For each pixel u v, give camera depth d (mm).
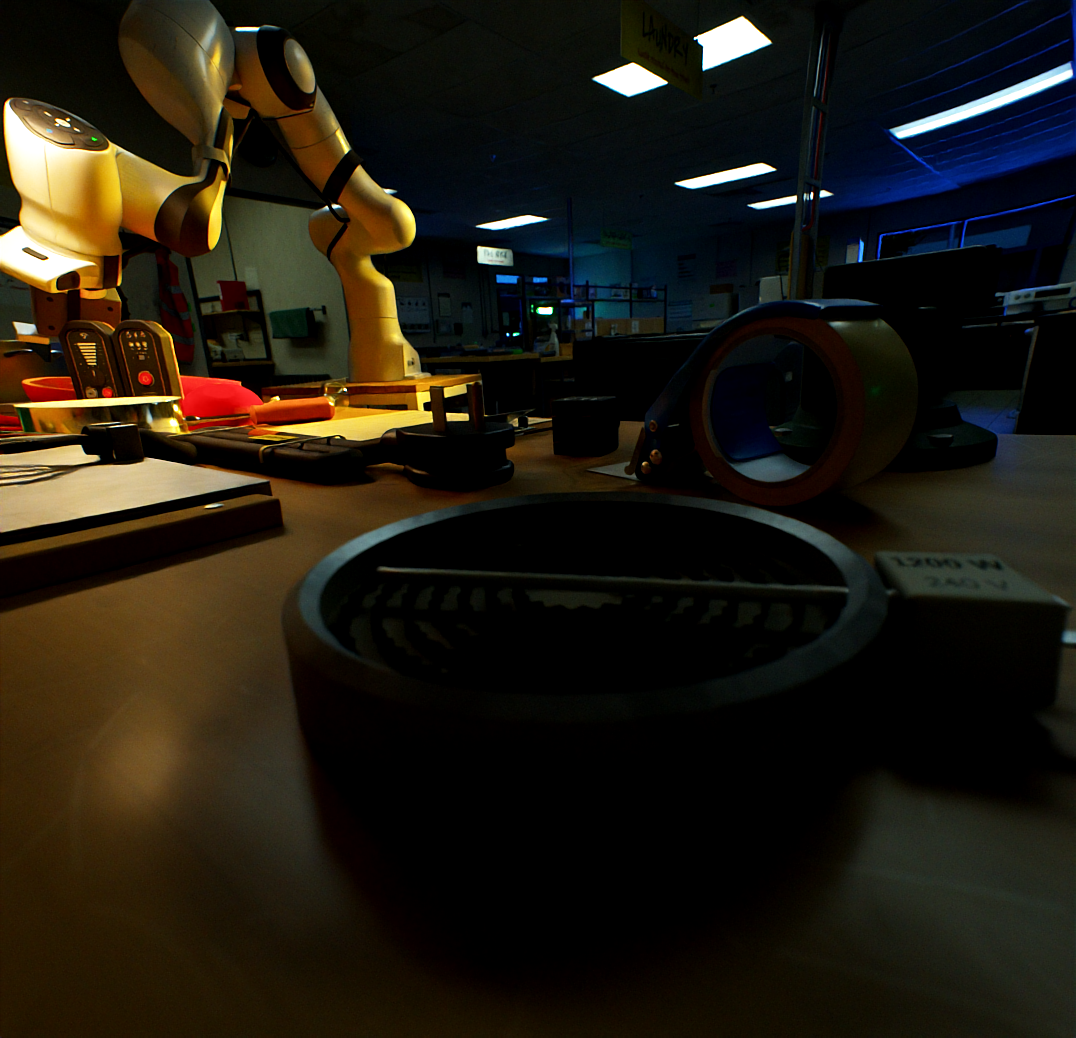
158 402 671
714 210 10465
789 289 4621
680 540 236
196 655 208
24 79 4004
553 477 448
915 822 126
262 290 6716
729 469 359
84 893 123
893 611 166
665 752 117
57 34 4104
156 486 375
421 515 249
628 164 7346
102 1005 105
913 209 11049
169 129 4462
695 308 12926
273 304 6649
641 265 14313
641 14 3290
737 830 124
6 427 925
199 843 130
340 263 1424
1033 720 157
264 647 211
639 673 148
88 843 134
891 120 6603
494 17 3973
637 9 3259
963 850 120
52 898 124
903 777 138
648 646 164
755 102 5667
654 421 393
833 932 105
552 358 5236
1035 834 125
